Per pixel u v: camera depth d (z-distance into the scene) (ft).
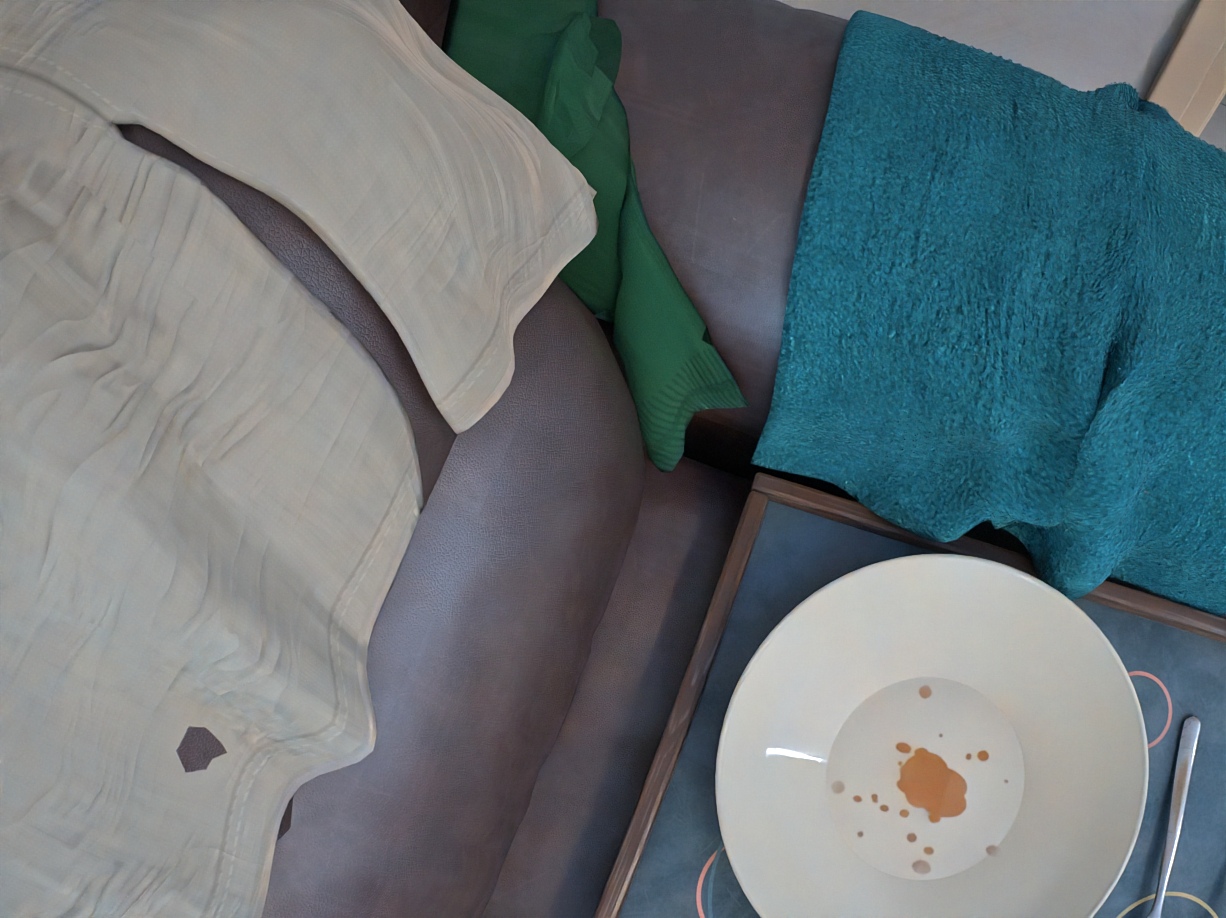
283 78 0.870
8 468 0.656
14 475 0.658
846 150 1.454
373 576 1.003
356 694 0.919
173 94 0.810
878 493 1.680
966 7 2.469
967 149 1.431
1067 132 1.447
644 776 1.730
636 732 1.770
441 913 1.281
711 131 1.518
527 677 1.360
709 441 2.216
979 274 1.404
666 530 1.911
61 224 0.739
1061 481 1.435
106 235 0.764
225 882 0.830
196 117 0.818
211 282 0.812
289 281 0.864
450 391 1.057
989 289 1.395
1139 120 1.492
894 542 1.751
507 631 1.299
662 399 1.626
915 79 1.498
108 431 0.694
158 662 0.770
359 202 0.912
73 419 0.677
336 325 0.904
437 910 1.267
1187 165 1.455
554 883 1.668
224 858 0.842
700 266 1.541
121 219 0.774
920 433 1.537
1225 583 1.495
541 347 1.347
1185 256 1.366
